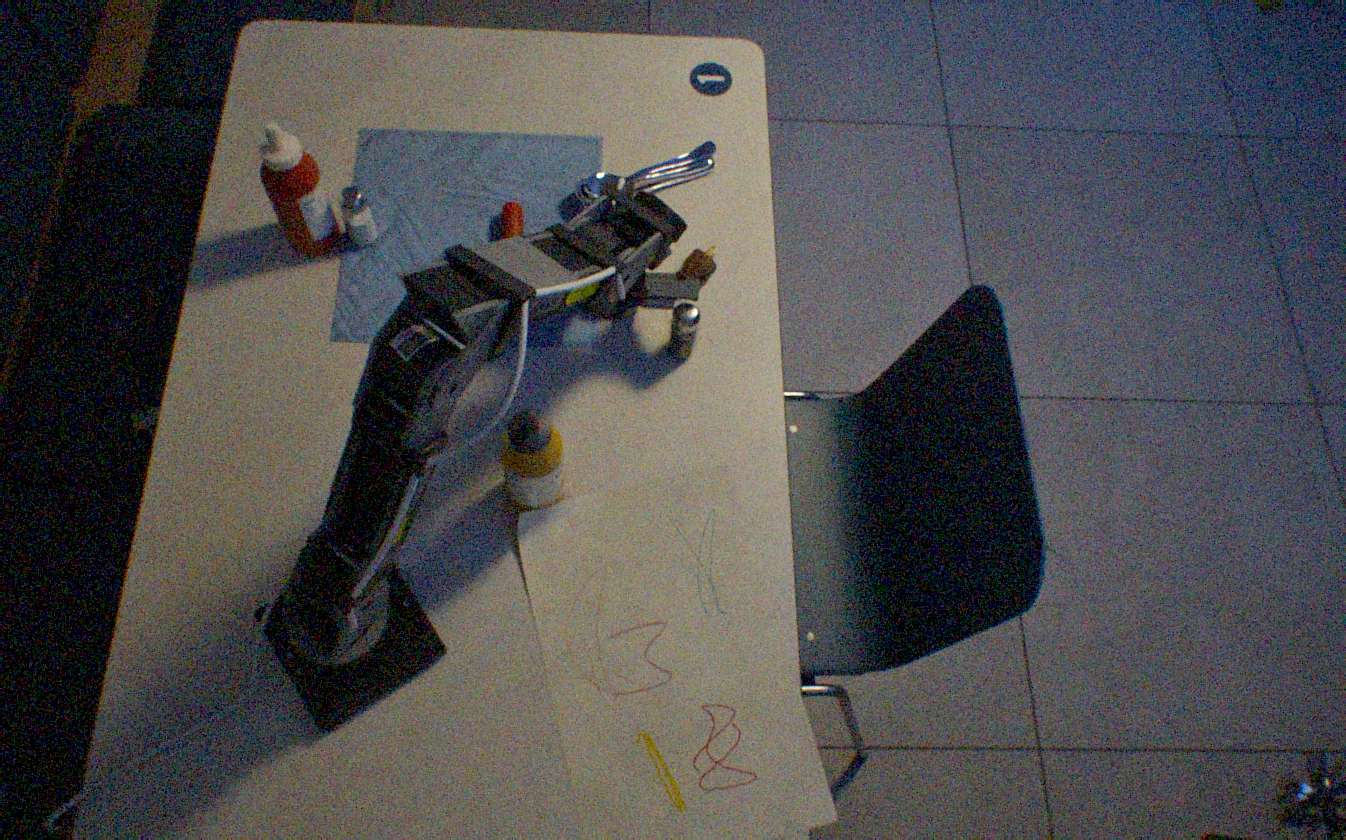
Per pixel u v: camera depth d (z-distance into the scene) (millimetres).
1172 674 1879
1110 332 2165
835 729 1807
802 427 1547
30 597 1374
